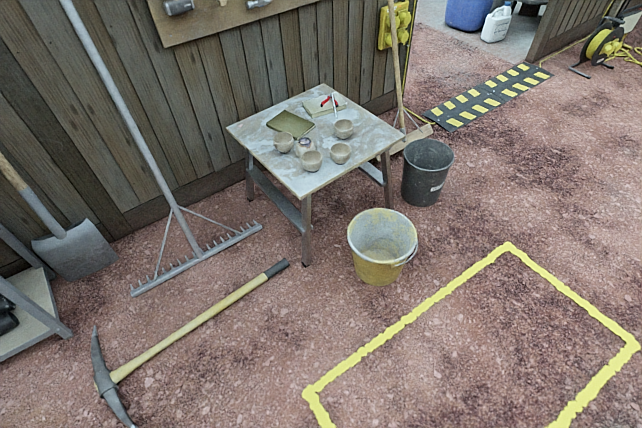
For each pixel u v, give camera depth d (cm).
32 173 158.1
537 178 223.8
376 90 251.9
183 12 151.5
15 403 151.5
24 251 170.4
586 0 297.6
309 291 179.2
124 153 175.8
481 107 270.6
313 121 180.5
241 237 198.8
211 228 206.4
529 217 204.4
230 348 162.5
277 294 178.6
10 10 124.8
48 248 166.9
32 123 147.0
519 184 220.9
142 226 206.9
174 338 162.2
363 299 175.5
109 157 173.1
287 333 166.0
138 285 184.4
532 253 189.4
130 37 148.8
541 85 287.9
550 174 225.6
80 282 186.9
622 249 189.2
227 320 171.0
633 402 144.7
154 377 155.8
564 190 216.7
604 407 143.9
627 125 252.6
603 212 205.0
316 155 157.9
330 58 213.0
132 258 195.1
